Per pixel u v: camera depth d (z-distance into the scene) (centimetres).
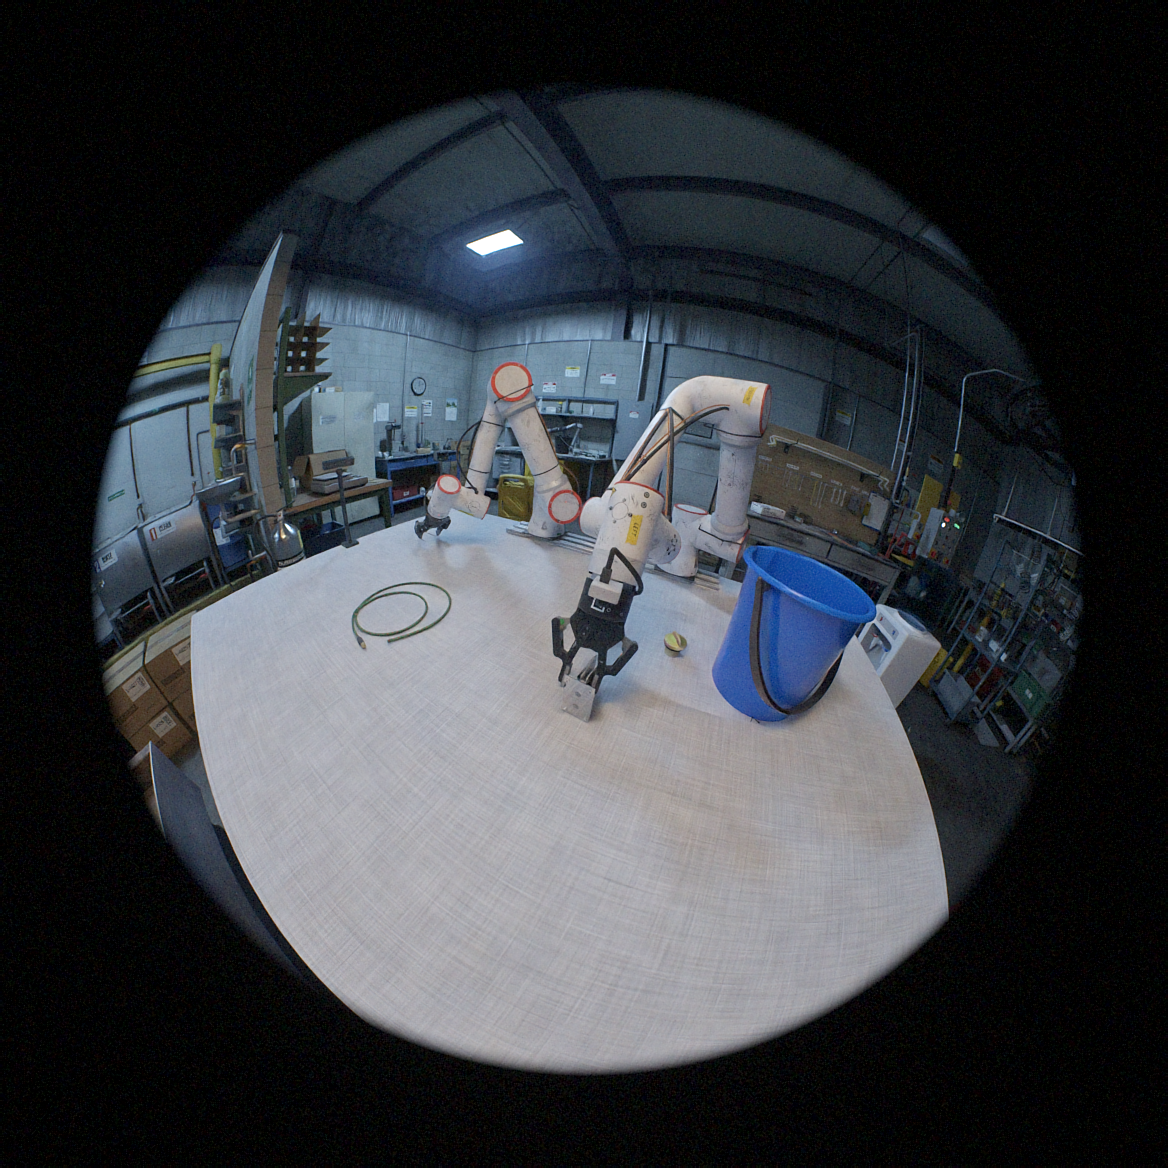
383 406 321.2
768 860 21.8
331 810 20.4
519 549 101.5
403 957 8.3
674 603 80.5
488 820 26.7
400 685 42.6
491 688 46.6
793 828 25.3
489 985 8.2
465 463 485.3
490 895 18.2
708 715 45.9
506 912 16.7
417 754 32.5
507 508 267.2
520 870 21.7
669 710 46.7
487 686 46.8
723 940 13.3
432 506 83.2
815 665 36.1
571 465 417.0
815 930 10.4
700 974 9.8
